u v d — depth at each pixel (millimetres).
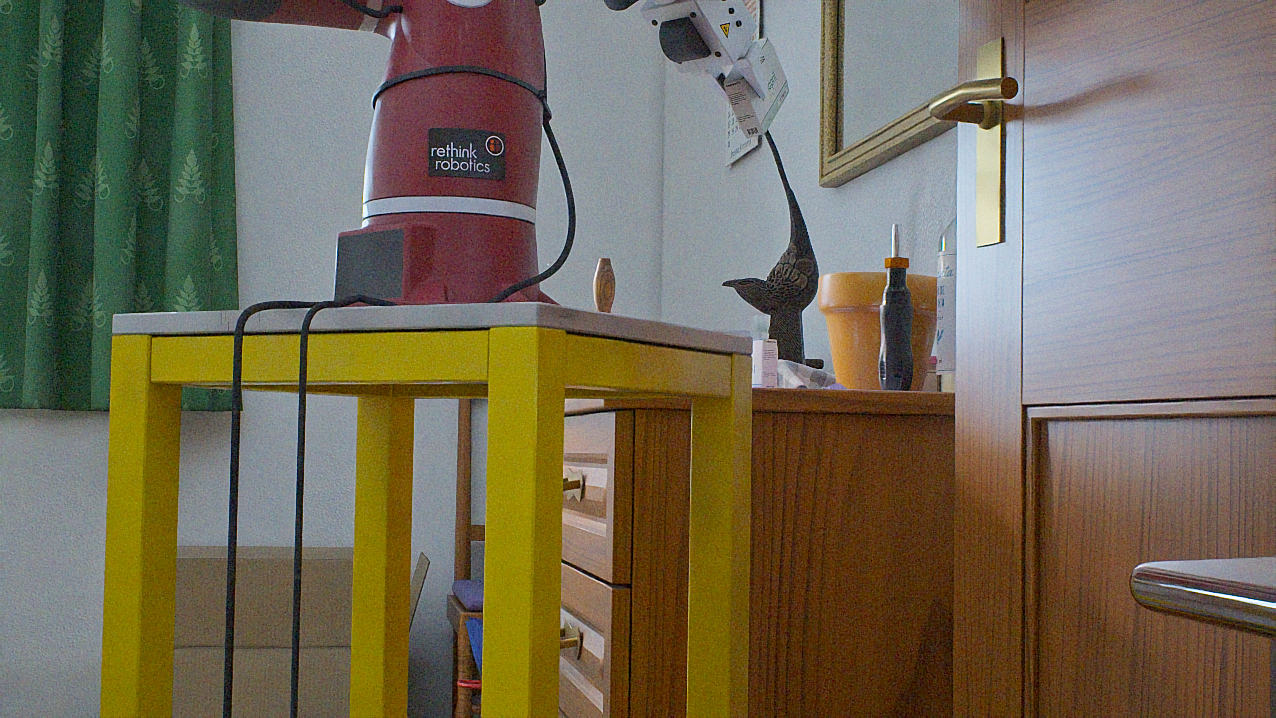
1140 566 462
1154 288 1218
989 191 1437
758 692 1637
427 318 1183
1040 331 1360
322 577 3344
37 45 3670
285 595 3340
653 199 3943
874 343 1861
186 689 3325
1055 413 1341
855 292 1857
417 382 1195
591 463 1823
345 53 3845
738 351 1418
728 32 1638
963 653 1460
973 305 1462
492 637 1146
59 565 3695
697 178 3564
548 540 1152
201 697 3329
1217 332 1149
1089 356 1293
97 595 3705
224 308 3710
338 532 3793
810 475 1655
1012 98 1412
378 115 1361
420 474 3828
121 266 3568
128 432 1305
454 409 3847
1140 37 1244
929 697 1664
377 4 1420
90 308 3704
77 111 3699
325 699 3368
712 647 1406
